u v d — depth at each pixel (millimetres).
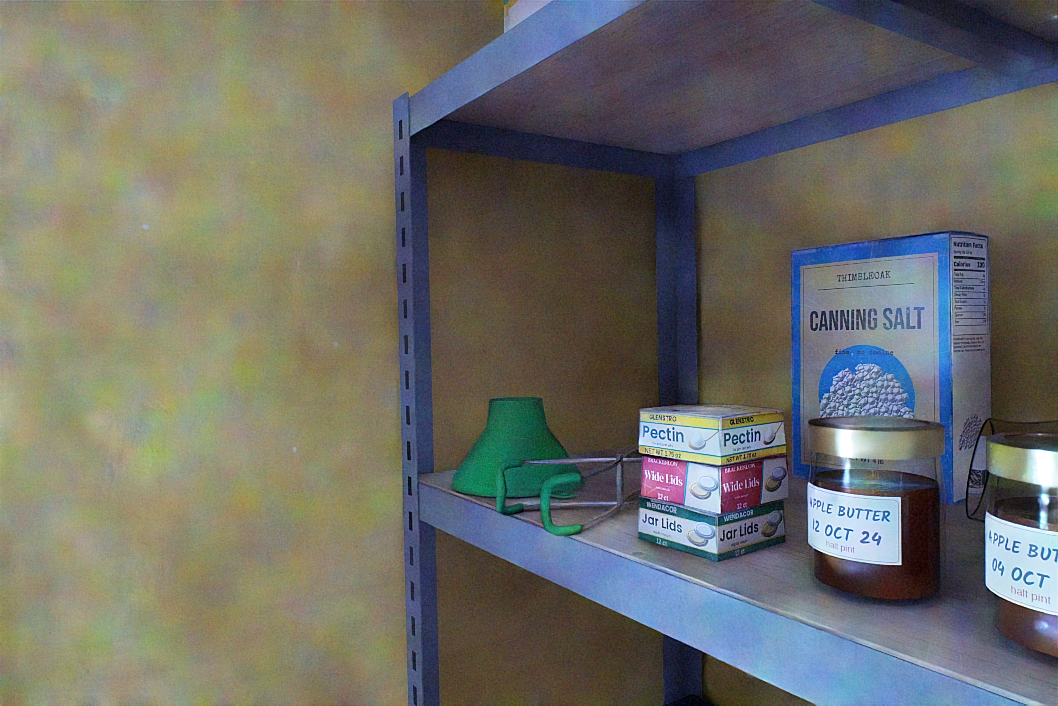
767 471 510
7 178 632
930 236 630
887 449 391
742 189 952
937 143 744
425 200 818
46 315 648
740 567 471
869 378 679
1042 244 669
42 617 648
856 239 821
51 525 651
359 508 807
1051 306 664
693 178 998
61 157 653
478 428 889
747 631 415
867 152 807
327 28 784
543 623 944
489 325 896
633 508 635
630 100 773
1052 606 320
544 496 550
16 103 635
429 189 851
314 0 776
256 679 749
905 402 652
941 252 623
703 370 1018
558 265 952
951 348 618
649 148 977
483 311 891
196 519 717
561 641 960
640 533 540
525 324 925
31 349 642
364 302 809
